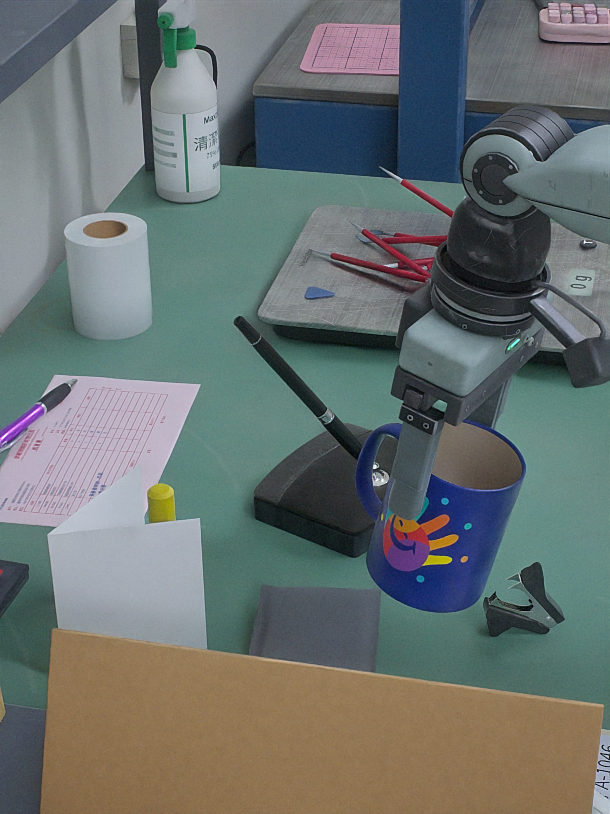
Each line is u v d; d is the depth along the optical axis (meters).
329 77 2.368
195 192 1.838
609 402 1.447
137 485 1.136
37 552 1.259
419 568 1.018
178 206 1.840
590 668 1.130
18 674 1.132
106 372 1.506
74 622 1.098
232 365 1.515
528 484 1.334
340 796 0.653
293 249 1.665
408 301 0.967
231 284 1.664
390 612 1.188
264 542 1.267
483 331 0.929
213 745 0.662
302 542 1.266
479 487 1.065
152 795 0.670
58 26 0.969
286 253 1.727
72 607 1.091
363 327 1.514
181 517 1.298
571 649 1.148
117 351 1.542
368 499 1.085
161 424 1.423
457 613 1.186
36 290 1.818
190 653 0.661
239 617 1.185
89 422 1.427
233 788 0.662
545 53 2.455
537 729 0.633
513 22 2.593
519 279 0.913
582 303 1.551
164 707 0.665
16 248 1.747
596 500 1.312
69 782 0.677
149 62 1.859
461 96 2.239
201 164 1.824
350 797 0.652
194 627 1.118
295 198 1.855
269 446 1.390
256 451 1.383
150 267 1.701
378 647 1.153
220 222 1.799
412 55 2.220
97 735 0.673
